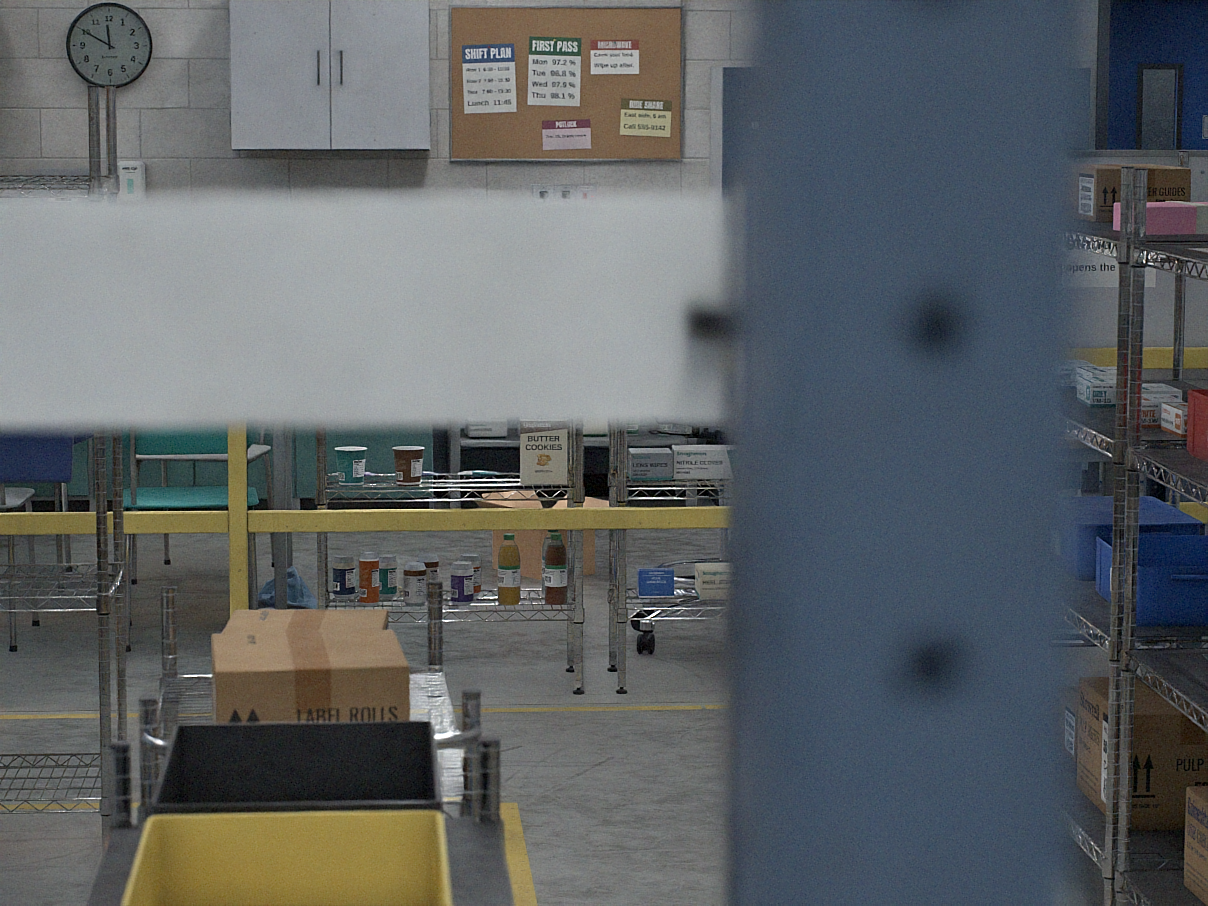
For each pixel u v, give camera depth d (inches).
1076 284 17.56
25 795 295.71
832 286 17.41
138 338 43.95
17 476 332.62
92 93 260.69
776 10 17.64
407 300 44.18
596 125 495.41
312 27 477.95
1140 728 249.78
